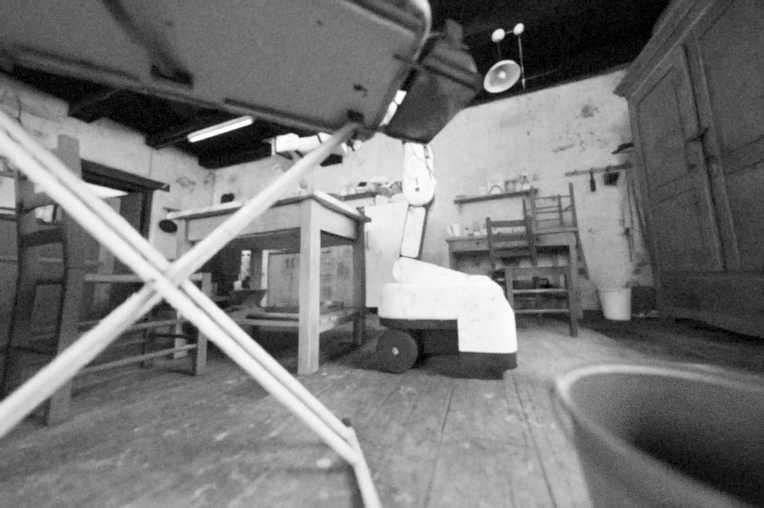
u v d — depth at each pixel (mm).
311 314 1002
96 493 449
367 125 633
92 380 989
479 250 2313
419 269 1130
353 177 3477
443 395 776
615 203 2428
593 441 208
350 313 1309
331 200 1128
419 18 373
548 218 2607
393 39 407
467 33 2077
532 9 1925
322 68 459
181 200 3951
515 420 632
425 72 468
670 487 149
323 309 1226
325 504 412
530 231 1890
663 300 1637
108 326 360
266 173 4050
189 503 422
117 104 2733
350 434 553
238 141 3826
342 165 3562
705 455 289
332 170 3608
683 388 310
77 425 671
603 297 1950
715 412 290
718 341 1258
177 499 431
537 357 1099
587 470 230
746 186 1078
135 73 457
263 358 492
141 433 625
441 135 3108
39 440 610
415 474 469
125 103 2723
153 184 3620
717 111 1189
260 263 1761
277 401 772
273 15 365
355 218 1437
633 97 1806
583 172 2531
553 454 508
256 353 487
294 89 507
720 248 1223
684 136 1382
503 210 2767
